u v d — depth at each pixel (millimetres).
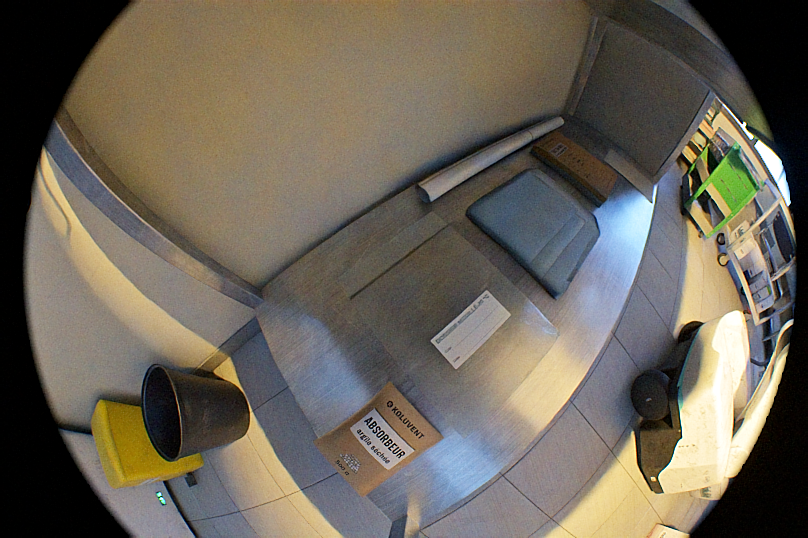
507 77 491
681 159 1214
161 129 139
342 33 214
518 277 463
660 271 629
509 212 523
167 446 225
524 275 464
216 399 397
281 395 542
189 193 240
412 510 260
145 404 245
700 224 638
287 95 252
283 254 504
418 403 364
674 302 552
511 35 354
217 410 376
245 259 426
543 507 330
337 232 586
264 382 558
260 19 125
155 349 324
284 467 433
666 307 552
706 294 520
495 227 502
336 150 399
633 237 493
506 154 621
